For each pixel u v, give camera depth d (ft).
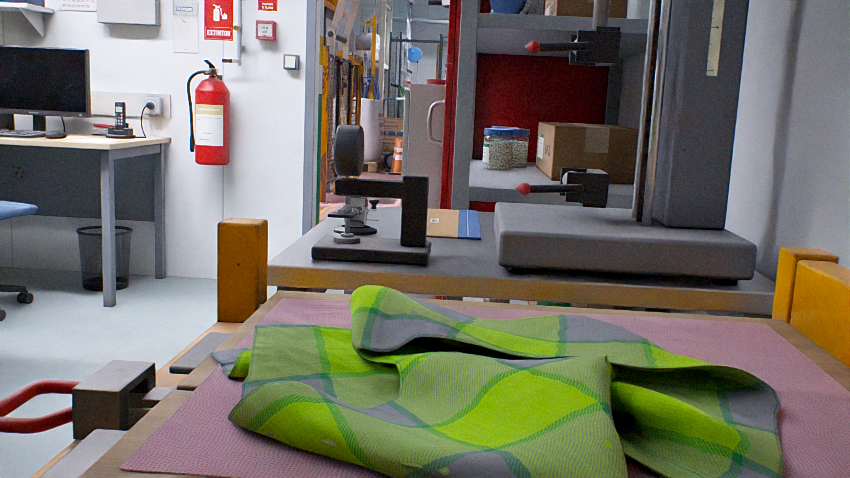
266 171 14.509
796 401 1.795
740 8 3.168
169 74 14.334
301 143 14.392
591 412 1.378
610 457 1.267
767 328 2.396
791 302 2.536
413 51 59.408
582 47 3.225
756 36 3.702
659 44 3.243
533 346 1.883
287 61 14.029
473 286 3.055
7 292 13.249
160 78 14.354
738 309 3.010
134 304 12.864
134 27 14.238
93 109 14.466
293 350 1.789
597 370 1.523
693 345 2.187
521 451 1.281
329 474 1.345
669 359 1.850
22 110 13.642
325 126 25.746
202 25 14.164
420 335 1.770
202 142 13.868
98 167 14.469
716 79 3.216
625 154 5.545
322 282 3.087
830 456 1.512
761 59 3.619
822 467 1.462
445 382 1.626
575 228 3.197
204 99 13.745
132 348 10.690
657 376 1.888
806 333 2.408
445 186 7.481
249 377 1.710
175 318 12.180
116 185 14.502
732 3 3.167
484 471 1.249
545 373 1.543
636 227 3.300
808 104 3.079
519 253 3.074
